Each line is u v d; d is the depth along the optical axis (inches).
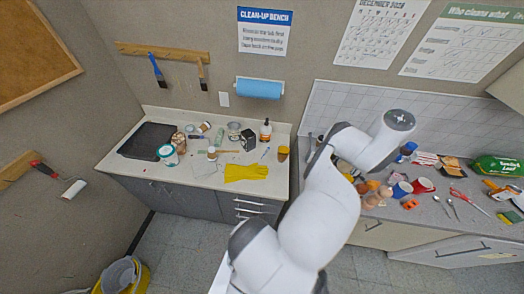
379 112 42.69
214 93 46.11
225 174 41.01
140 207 60.48
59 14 31.40
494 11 26.73
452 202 39.10
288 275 10.59
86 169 40.15
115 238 51.48
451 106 38.84
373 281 57.58
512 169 42.22
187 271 57.04
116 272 49.45
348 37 32.08
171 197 51.61
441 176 44.47
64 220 37.08
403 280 58.16
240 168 42.40
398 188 37.54
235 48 36.62
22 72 27.52
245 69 39.79
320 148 16.12
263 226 12.85
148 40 38.07
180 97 48.86
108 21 36.31
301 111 46.33
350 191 12.05
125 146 43.97
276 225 68.41
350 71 36.68
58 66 31.92
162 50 38.64
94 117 40.27
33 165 29.05
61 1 31.42
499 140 43.64
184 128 51.27
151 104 52.60
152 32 36.67
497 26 27.97
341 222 10.43
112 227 49.82
